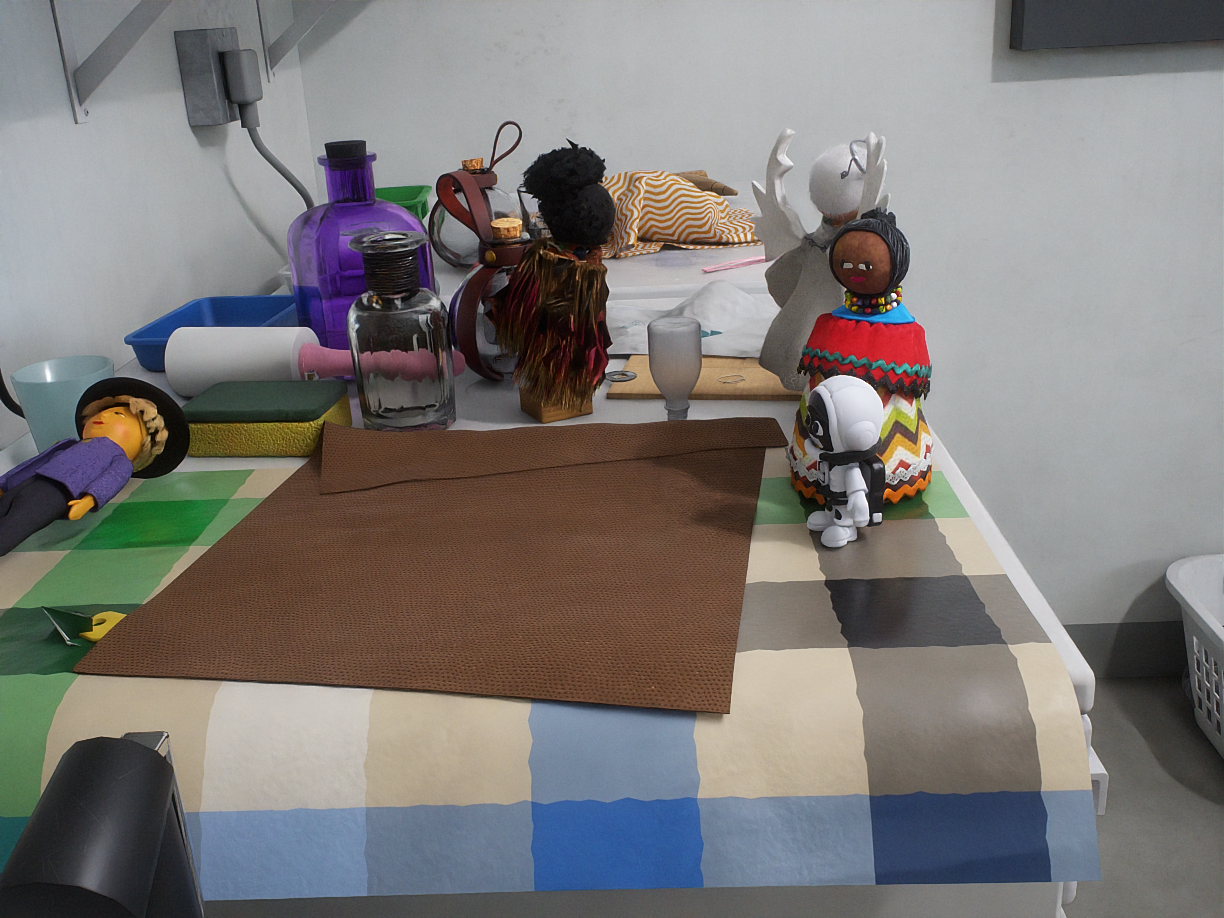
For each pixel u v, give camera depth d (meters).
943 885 0.520
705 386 0.851
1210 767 1.898
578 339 0.793
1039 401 1.981
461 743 0.482
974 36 1.788
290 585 0.591
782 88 1.822
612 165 1.869
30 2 1.041
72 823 0.338
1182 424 1.988
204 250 1.416
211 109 1.377
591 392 0.809
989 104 1.821
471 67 1.824
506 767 0.478
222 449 0.774
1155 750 1.947
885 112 1.830
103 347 1.151
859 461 0.591
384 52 1.820
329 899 0.532
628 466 0.717
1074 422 1.992
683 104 1.834
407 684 0.497
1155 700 2.081
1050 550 2.074
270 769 0.482
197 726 0.491
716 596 0.557
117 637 0.544
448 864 0.472
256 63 1.420
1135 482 2.026
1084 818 0.461
